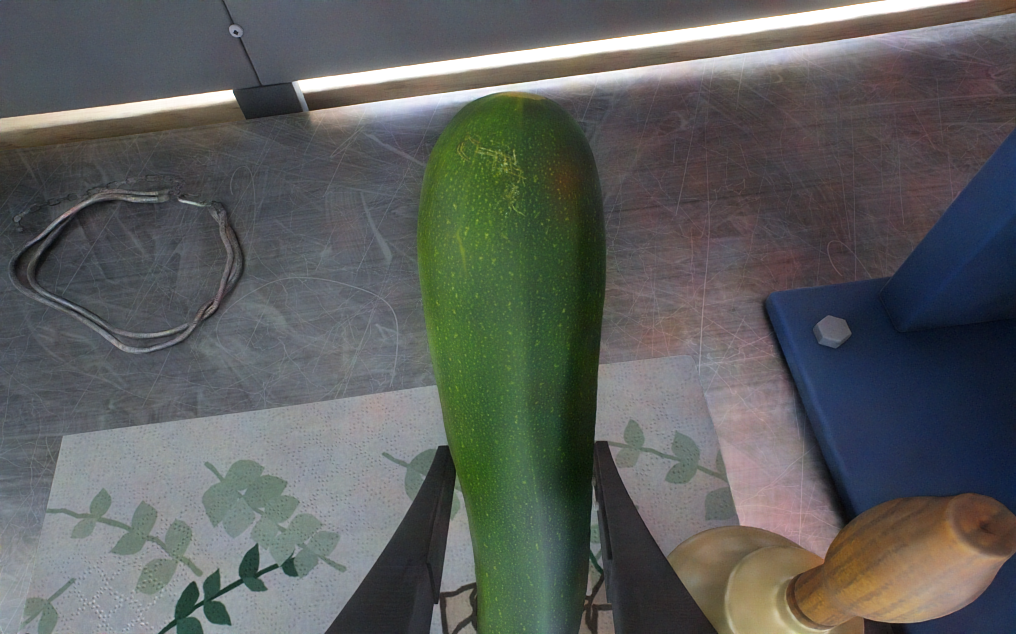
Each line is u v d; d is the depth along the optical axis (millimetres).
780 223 361
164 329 355
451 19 393
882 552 138
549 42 414
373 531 291
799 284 340
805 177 376
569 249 154
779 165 382
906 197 364
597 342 176
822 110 401
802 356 306
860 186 370
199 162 418
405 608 150
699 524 282
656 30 415
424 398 322
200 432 322
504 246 150
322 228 383
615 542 164
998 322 308
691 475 294
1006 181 235
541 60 446
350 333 345
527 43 413
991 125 385
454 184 151
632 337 332
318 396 328
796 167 380
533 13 396
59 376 345
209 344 348
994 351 301
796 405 307
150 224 395
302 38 394
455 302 160
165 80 408
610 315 339
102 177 418
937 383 295
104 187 408
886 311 315
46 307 369
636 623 141
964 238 257
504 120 148
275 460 312
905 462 278
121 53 390
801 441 299
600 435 306
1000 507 124
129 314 362
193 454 316
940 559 127
